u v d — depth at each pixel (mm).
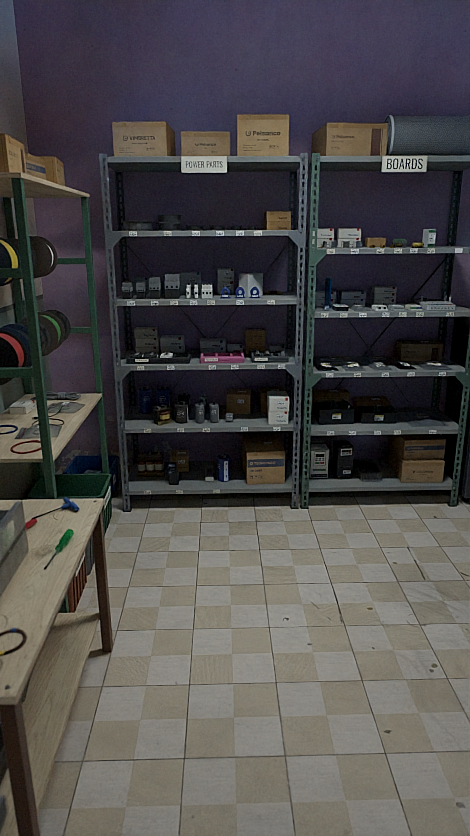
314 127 3204
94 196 3279
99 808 1615
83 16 3021
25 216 1904
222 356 3270
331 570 2755
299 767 1736
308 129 3206
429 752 1784
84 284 3421
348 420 3352
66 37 3046
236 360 3155
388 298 3320
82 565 2548
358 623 2378
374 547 2956
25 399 2964
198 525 3191
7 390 2846
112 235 2903
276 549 2942
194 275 3280
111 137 3192
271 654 2205
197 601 2527
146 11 3021
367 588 2613
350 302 3316
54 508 1999
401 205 3336
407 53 3109
